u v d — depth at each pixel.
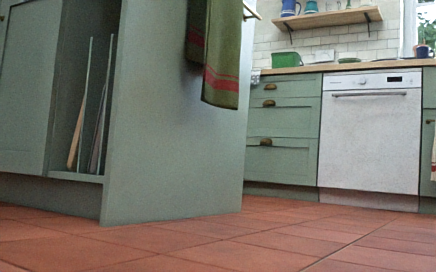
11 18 1.264
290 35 3.382
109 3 1.271
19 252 0.621
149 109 1.063
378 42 3.051
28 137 1.141
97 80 1.130
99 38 1.240
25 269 0.538
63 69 1.129
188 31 1.209
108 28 1.270
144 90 1.044
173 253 0.713
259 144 2.819
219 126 1.385
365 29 3.112
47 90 1.107
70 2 1.141
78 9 1.166
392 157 2.361
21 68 1.198
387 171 2.367
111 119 0.968
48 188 1.166
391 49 2.996
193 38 1.199
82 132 1.090
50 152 1.102
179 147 1.184
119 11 1.310
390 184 2.350
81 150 1.089
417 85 2.328
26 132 1.149
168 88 1.131
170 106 1.141
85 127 1.098
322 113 2.606
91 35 1.212
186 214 1.226
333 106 2.574
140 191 1.041
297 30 3.417
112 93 1.073
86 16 1.193
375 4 2.969
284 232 1.090
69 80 1.147
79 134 1.125
